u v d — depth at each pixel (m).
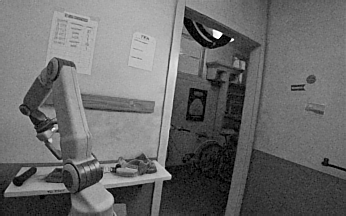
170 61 1.030
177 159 3.357
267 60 1.537
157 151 1.057
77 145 0.371
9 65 0.640
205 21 1.210
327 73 1.094
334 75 1.053
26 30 0.659
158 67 1.007
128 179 0.765
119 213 0.449
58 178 0.635
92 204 0.340
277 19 1.464
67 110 0.389
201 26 1.289
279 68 1.427
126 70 0.911
